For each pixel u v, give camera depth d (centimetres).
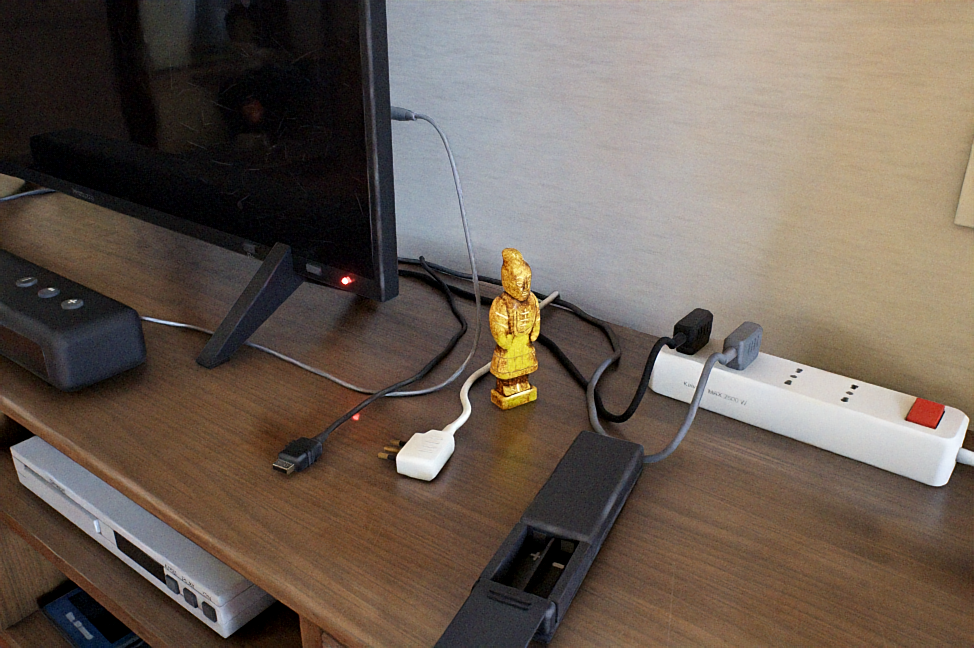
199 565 72.0
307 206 73.4
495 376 72.3
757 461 60.8
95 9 83.5
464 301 86.7
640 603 47.9
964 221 64.9
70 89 91.7
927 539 52.9
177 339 78.7
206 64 75.4
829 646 45.0
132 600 75.6
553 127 86.3
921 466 57.9
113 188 93.1
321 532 53.6
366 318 82.9
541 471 59.6
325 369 73.4
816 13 67.3
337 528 53.9
